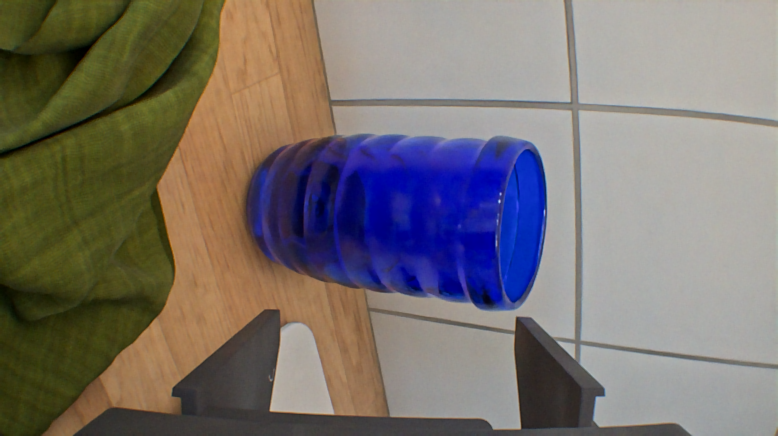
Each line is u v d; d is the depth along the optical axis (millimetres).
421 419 112
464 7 318
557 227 356
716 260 320
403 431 96
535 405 152
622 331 368
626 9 281
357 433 95
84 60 192
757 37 254
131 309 259
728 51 266
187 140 286
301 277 380
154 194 270
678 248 327
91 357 235
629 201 329
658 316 352
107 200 221
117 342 249
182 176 286
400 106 364
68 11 178
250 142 326
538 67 317
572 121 323
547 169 342
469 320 417
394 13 337
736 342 335
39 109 197
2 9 160
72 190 204
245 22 310
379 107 371
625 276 351
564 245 360
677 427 96
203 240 303
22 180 180
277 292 360
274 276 357
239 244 328
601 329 375
